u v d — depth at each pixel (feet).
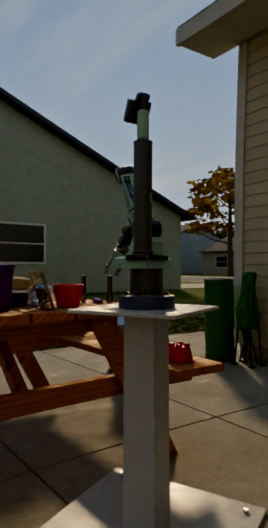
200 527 4.373
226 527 4.382
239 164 12.208
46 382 9.074
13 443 6.389
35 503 4.856
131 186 4.619
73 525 4.401
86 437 6.549
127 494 4.266
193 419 7.288
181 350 5.902
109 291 5.340
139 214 3.961
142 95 4.009
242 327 11.152
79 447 6.210
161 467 4.267
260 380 9.789
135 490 4.227
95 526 4.381
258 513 4.624
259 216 11.662
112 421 7.180
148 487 4.165
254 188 11.825
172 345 6.003
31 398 4.963
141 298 4.107
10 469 5.620
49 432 6.758
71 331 5.248
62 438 6.525
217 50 12.679
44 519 4.572
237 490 5.119
